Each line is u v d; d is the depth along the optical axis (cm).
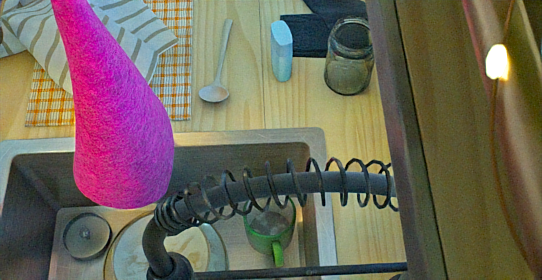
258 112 90.7
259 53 95.9
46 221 99.1
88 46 61.9
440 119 19.6
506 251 17.5
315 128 89.2
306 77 93.8
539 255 11.2
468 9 14.2
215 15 99.6
